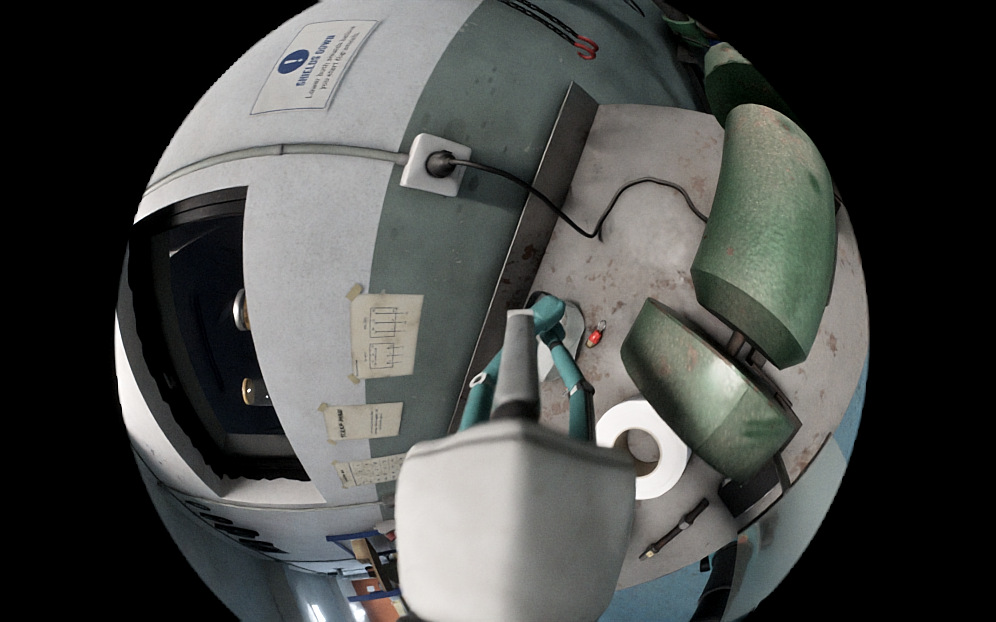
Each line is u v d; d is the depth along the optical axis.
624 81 0.284
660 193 0.259
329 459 0.544
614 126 0.290
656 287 0.291
